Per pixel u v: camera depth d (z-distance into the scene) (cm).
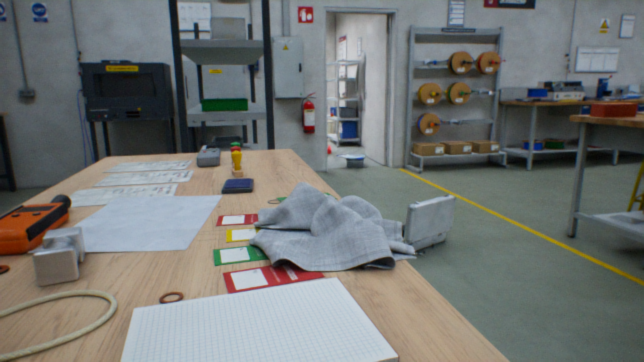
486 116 597.2
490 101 593.3
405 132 575.4
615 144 276.4
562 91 554.1
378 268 50.2
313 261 51.6
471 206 392.7
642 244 294.8
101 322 38.6
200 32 491.0
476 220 351.7
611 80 629.8
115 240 60.5
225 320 38.1
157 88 432.5
